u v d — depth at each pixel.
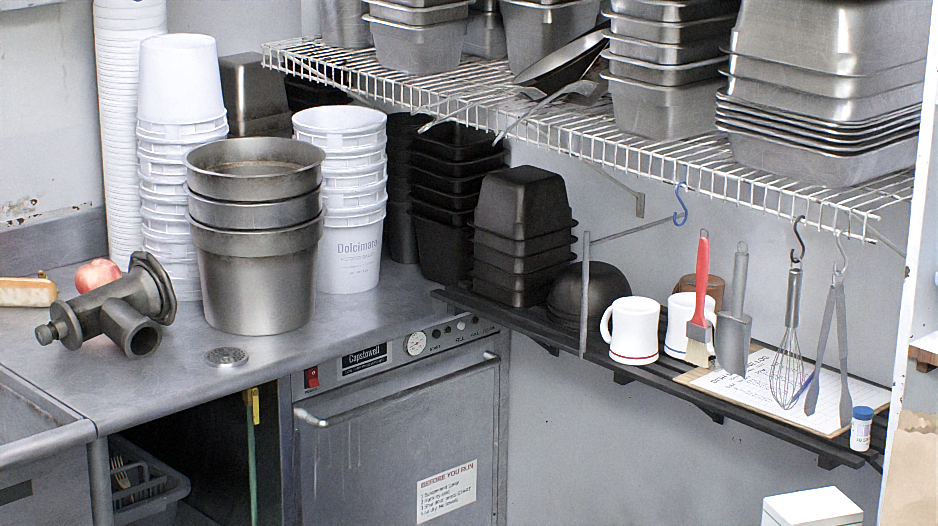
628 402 3.275
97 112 3.479
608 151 3.156
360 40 3.276
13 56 3.310
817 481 2.958
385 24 3.066
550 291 3.058
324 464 3.211
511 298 3.107
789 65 2.379
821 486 2.953
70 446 2.747
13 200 3.396
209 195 3.045
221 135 3.247
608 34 2.635
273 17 3.730
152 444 3.497
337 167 3.250
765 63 2.428
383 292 3.370
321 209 3.196
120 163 3.382
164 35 3.277
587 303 2.875
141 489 3.203
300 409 3.127
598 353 2.901
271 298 3.115
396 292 3.370
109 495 2.879
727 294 3.015
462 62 3.181
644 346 2.844
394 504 3.378
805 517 2.155
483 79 3.055
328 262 3.331
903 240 2.702
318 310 3.272
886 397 2.722
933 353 2.292
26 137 3.378
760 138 2.449
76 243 3.502
